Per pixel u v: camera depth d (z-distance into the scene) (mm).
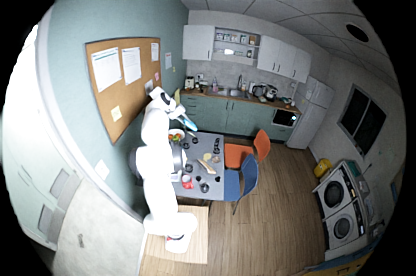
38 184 502
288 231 1214
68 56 213
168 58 1323
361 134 1531
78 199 1226
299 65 1633
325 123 2033
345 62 1050
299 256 862
